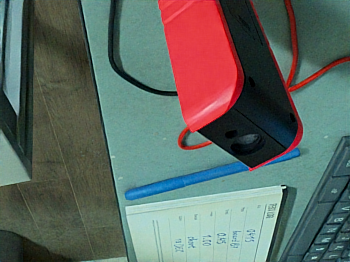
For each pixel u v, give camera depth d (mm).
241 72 179
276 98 196
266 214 464
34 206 1955
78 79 1409
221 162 407
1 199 1902
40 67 1365
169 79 327
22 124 503
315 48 311
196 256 531
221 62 185
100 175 1802
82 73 1391
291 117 203
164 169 411
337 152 396
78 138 1624
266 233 495
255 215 464
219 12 197
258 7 284
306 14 290
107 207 1988
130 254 539
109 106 346
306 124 372
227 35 189
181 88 195
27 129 520
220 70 183
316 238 514
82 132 1600
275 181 434
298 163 413
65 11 1220
